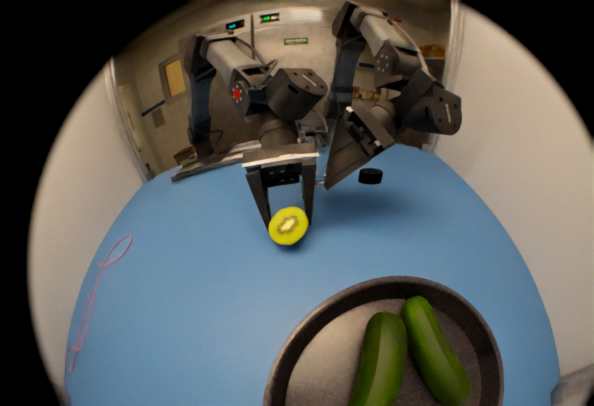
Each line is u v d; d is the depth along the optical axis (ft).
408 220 1.033
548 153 0.379
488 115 0.817
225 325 0.664
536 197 0.659
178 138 5.202
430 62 2.754
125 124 0.794
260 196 0.734
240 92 0.544
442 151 1.756
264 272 0.811
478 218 1.131
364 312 0.706
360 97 4.867
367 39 0.413
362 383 0.456
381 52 0.388
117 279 0.739
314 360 0.600
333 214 1.034
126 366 0.453
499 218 1.150
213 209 1.085
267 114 0.648
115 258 0.847
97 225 0.885
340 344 0.635
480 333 0.552
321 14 1.290
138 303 0.668
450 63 0.746
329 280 0.795
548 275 0.630
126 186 1.288
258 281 0.785
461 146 1.393
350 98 1.147
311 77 0.477
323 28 1.744
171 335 0.606
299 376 0.565
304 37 1.989
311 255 0.868
